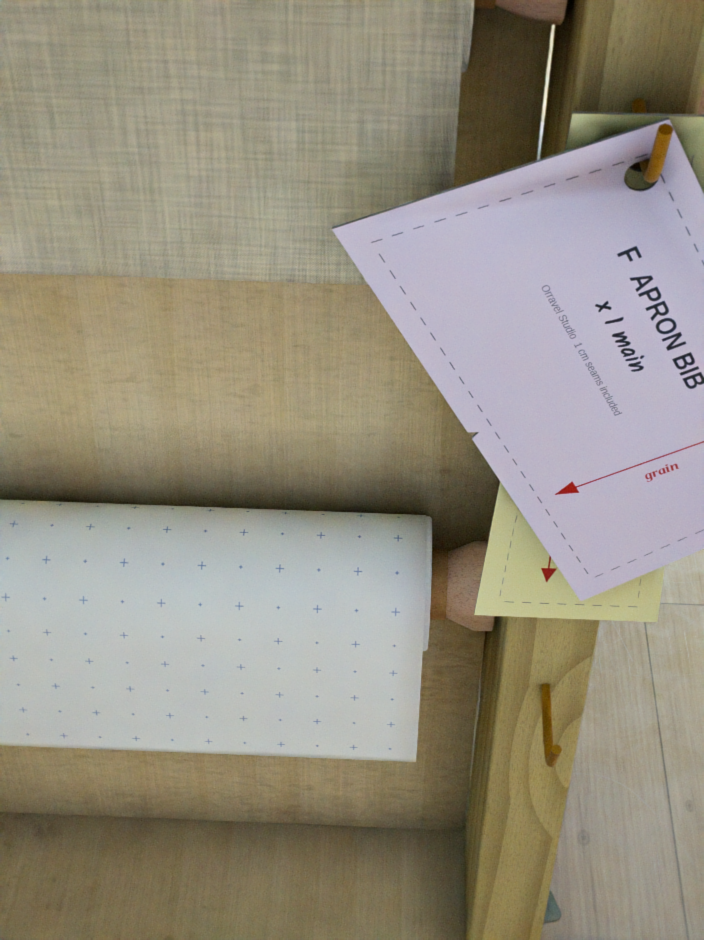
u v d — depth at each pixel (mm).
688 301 534
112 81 533
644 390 563
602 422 575
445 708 921
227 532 759
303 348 728
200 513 772
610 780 1170
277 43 520
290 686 776
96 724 802
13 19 518
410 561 749
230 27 516
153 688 782
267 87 532
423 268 529
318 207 566
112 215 573
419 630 749
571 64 531
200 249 582
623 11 496
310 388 745
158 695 785
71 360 740
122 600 750
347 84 530
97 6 513
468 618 768
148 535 757
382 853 1002
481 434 582
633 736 1201
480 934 918
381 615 747
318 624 750
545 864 860
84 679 780
